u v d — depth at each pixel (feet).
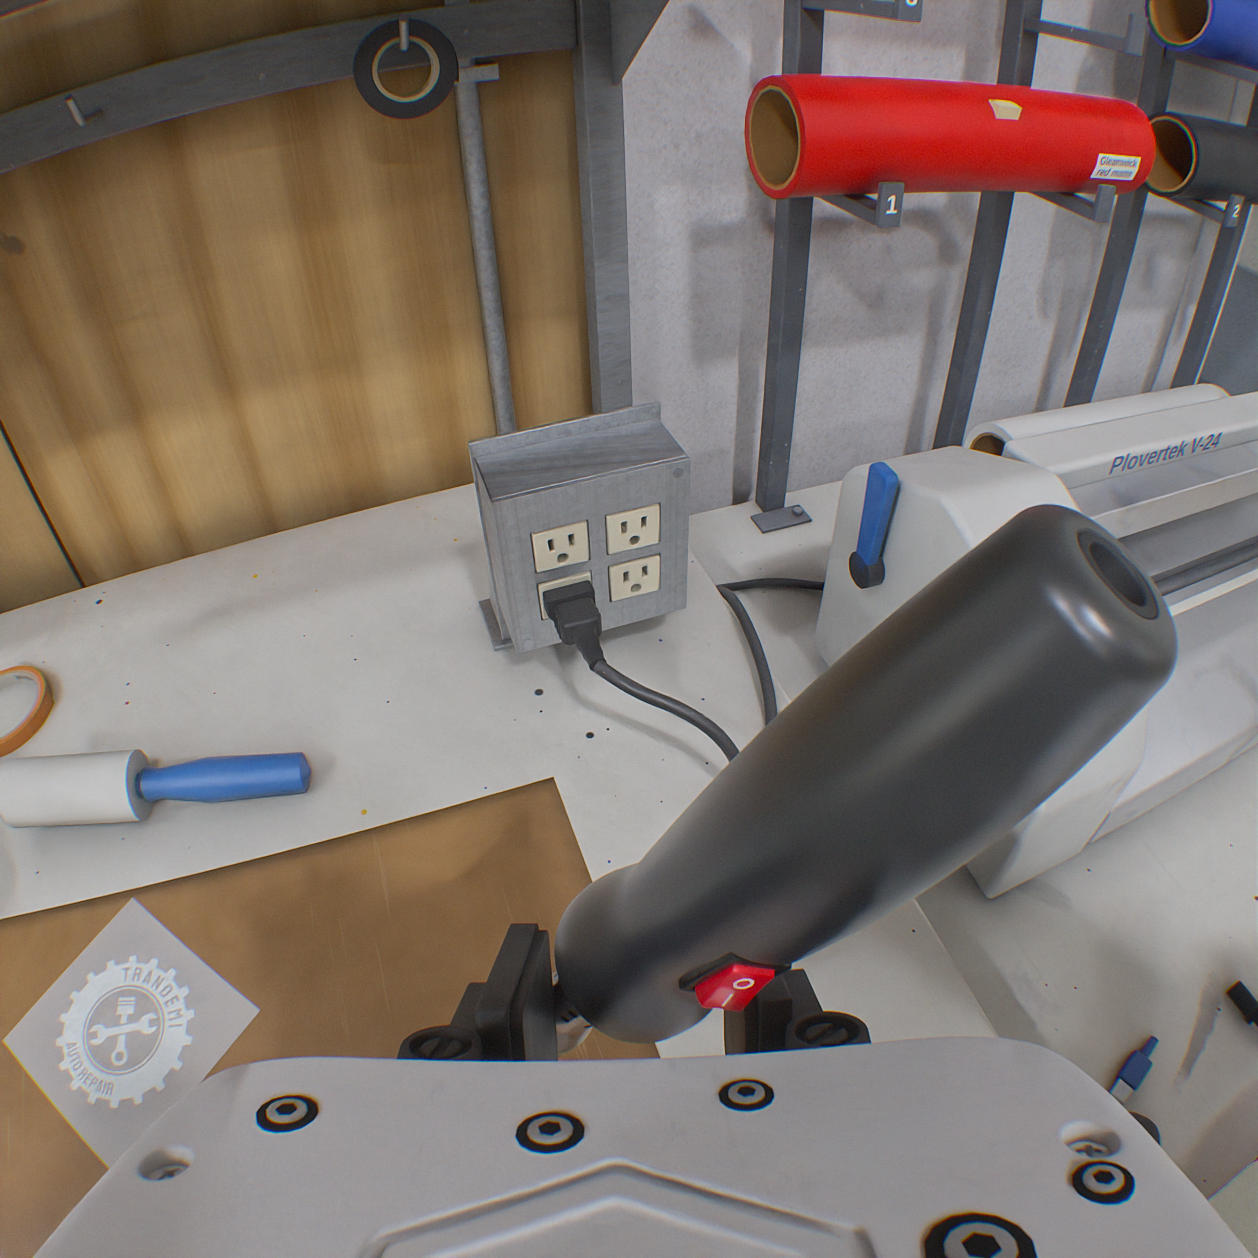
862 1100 0.216
